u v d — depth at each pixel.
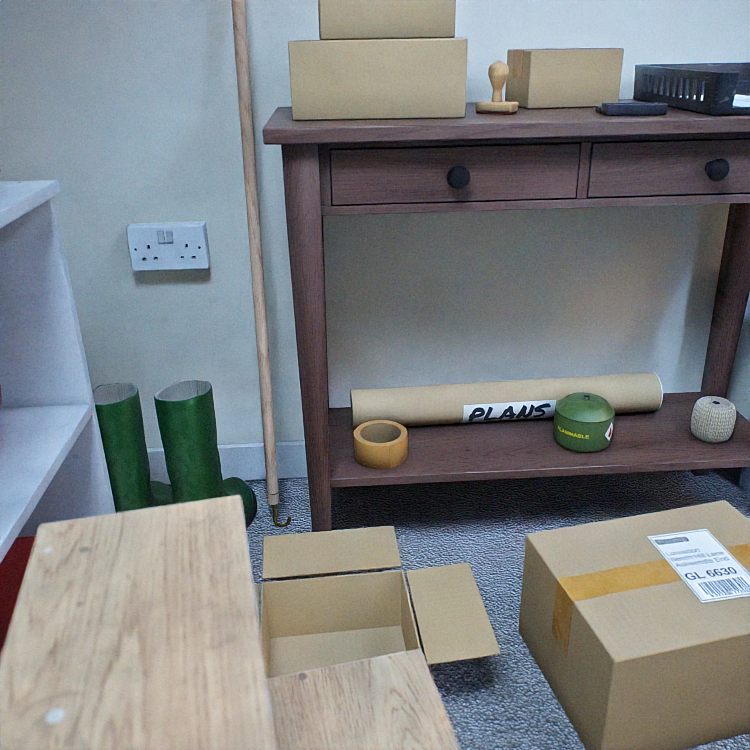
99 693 0.516
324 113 1.108
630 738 0.993
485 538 1.475
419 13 1.084
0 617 1.032
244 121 1.294
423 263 1.506
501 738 1.055
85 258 1.456
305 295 1.155
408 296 1.533
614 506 1.568
